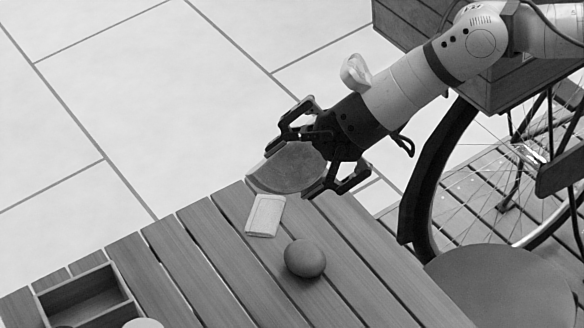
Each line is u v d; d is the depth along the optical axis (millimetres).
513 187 2362
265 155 1356
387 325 1413
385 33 1803
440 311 1421
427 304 1432
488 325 1714
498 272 1794
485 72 1583
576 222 2199
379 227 1545
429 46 1244
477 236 2439
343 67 1284
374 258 1502
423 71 1253
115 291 1500
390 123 1289
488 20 1206
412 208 1957
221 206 1611
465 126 1871
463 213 2497
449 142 1878
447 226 2472
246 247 1544
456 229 2462
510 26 1228
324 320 1431
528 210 2481
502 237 2437
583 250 2246
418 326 1406
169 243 1565
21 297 1516
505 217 2473
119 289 1501
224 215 1606
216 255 1538
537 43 1217
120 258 1553
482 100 1631
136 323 1325
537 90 1678
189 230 1581
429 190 1928
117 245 1573
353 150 1334
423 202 1944
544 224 2329
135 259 1549
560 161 2038
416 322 1412
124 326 1319
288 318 1440
